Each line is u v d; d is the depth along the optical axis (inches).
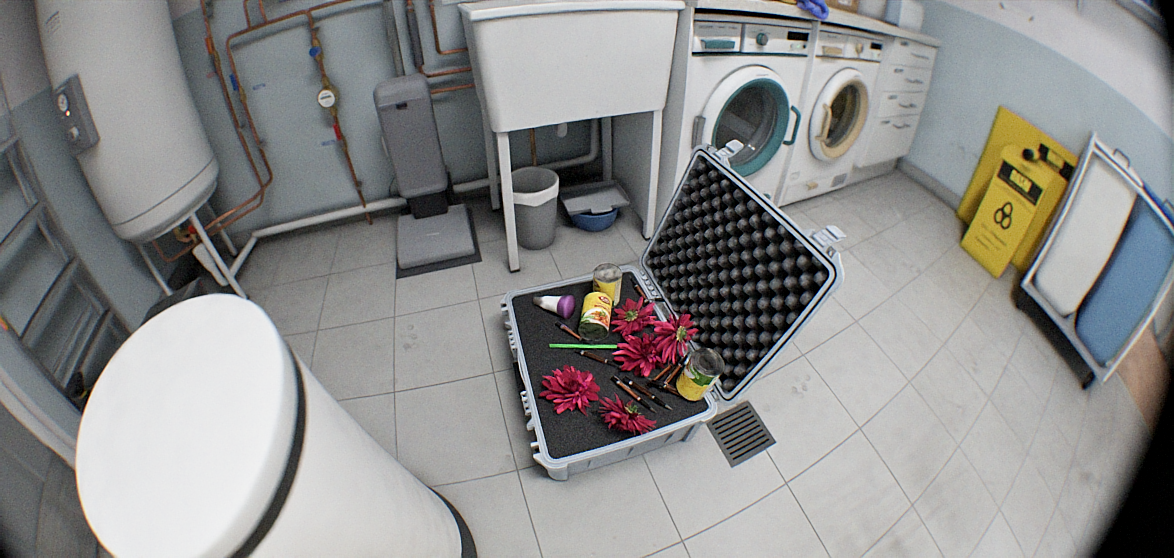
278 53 46.38
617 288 38.29
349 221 65.32
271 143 53.36
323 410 12.98
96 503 3.85
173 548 4.40
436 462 31.34
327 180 60.26
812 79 47.96
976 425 21.77
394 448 32.31
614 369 33.33
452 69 55.11
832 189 65.02
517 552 24.14
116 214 29.19
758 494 25.81
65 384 17.73
